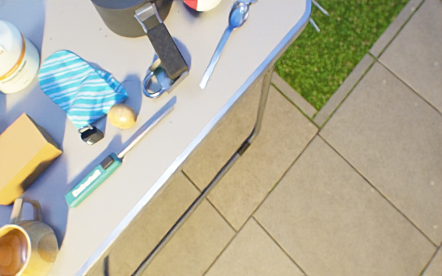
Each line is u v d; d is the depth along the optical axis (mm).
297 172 1251
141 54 637
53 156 580
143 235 1221
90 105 602
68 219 562
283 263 1169
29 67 612
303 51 1382
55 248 520
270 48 625
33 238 481
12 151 536
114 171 573
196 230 1215
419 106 1292
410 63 1341
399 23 1390
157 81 613
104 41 650
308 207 1215
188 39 640
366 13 1413
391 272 1142
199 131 590
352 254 1164
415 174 1224
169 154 582
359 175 1235
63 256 546
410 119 1280
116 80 626
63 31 661
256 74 612
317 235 1187
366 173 1235
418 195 1204
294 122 1304
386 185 1219
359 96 1316
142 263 1195
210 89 610
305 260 1168
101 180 560
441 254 1148
